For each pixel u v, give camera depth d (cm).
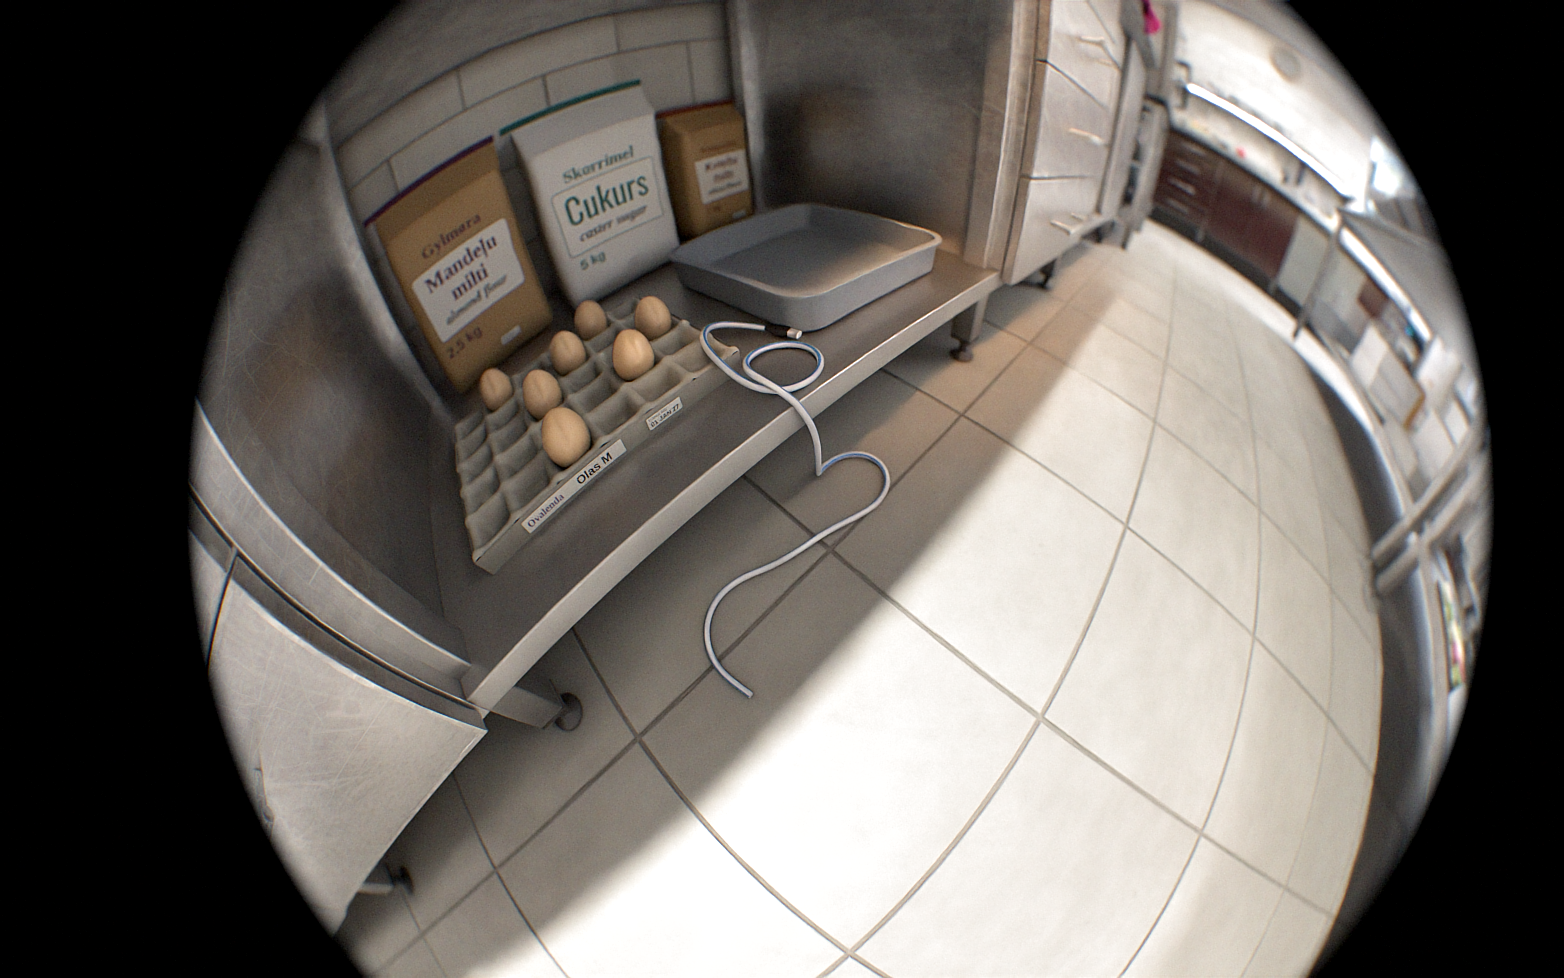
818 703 37.0
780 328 39.5
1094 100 38.9
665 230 51.8
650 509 28.2
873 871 27.3
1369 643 26.0
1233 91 81.9
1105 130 62.9
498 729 32.1
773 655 39.8
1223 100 90.9
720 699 37.0
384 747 10.5
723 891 25.6
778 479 52.8
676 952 20.8
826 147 55.4
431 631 17.2
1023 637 39.9
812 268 50.3
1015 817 29.2
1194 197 159.2
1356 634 28.7
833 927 23.8
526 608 23.3
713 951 21.5
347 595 9.8
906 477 52.6
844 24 34.0
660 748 33.7
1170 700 33.4
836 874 27.2
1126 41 40.8
